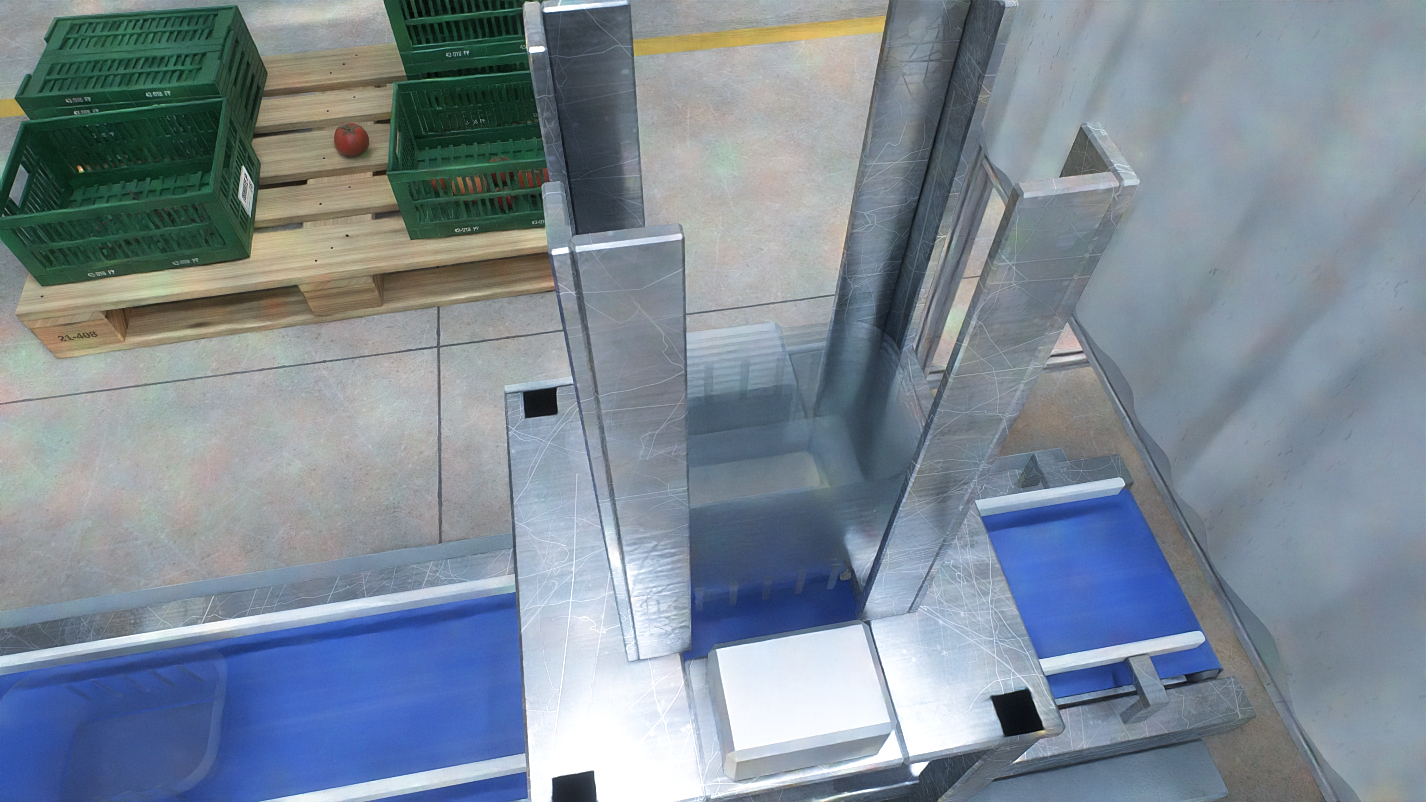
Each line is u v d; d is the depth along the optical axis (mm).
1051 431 1780
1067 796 635
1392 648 609
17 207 1728
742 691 412
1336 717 666
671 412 287
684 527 353
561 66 300
